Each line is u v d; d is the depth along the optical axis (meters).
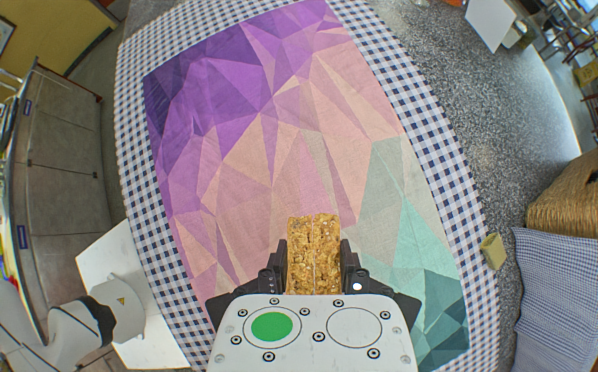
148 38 0.350
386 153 0.288
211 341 0.290
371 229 0.283
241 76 0.315
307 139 0.298
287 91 0.306
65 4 0.669
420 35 0.298
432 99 0.288
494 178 0.271
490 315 0.251
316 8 0.316
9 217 0.376
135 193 0.318
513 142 0.270
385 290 0.131
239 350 0.082
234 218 0.299
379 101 0.294
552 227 0.183
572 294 0.108
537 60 0.268
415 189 0.281
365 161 0.290
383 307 0.105
